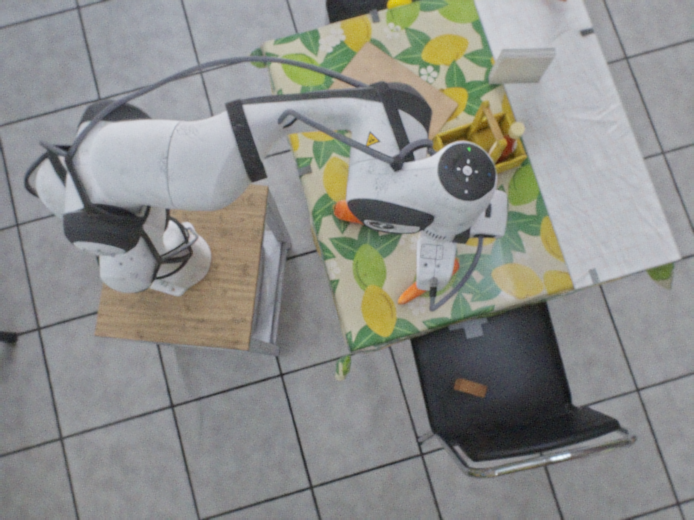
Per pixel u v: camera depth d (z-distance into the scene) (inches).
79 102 87.31
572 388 80.69
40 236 84.18
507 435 53.37
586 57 56.45
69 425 80.10
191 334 56.38
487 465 79.15
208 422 80.11
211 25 89.17
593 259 53.41
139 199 28.19
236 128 27.29
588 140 55.16
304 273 83.25
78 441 79.77
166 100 87.32
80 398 80.65
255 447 79.59
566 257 53.44
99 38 88.89
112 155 27.03
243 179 28.24
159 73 87.99
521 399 62.85
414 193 26.38
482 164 25.83
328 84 56.13
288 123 28.28
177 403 80.52
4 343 81.84
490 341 63.79
